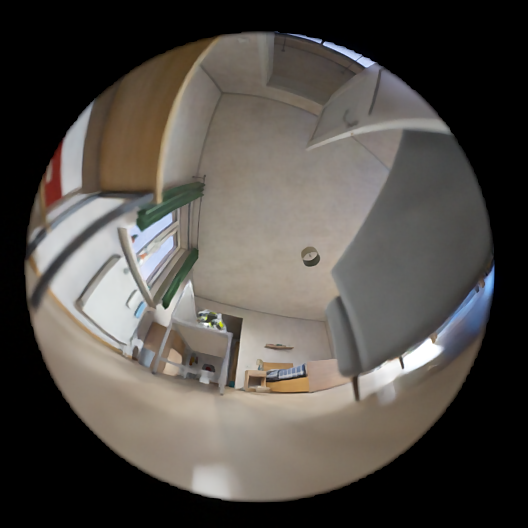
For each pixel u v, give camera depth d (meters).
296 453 0.059
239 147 1.572
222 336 1.372
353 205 2.030
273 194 2.092
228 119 1.218
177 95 0.153
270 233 2.587
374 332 0.361
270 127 1.325
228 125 1.296
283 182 1.942
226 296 3.968
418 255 0.241
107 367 0.179
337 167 1.634
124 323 0.825
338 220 2.278
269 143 1.517
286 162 1.713
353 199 1.954
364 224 0.550
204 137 1.380
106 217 0.239
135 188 0.429
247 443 0.102
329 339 4.218
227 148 1.576
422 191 0.189
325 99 0.652
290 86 0.587
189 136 1.057
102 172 0.288
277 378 2.083
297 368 1.676
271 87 0.633
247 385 2.302
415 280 0.242
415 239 0.255
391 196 0.360
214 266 3.210
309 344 3.950
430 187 0.143
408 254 0.287
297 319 4.630
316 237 2.570
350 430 0.083
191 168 1.573
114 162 0.285
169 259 2.151
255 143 1.526
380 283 0.405
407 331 0.222
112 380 0.125
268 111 1.121
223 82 0.530
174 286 1.913
